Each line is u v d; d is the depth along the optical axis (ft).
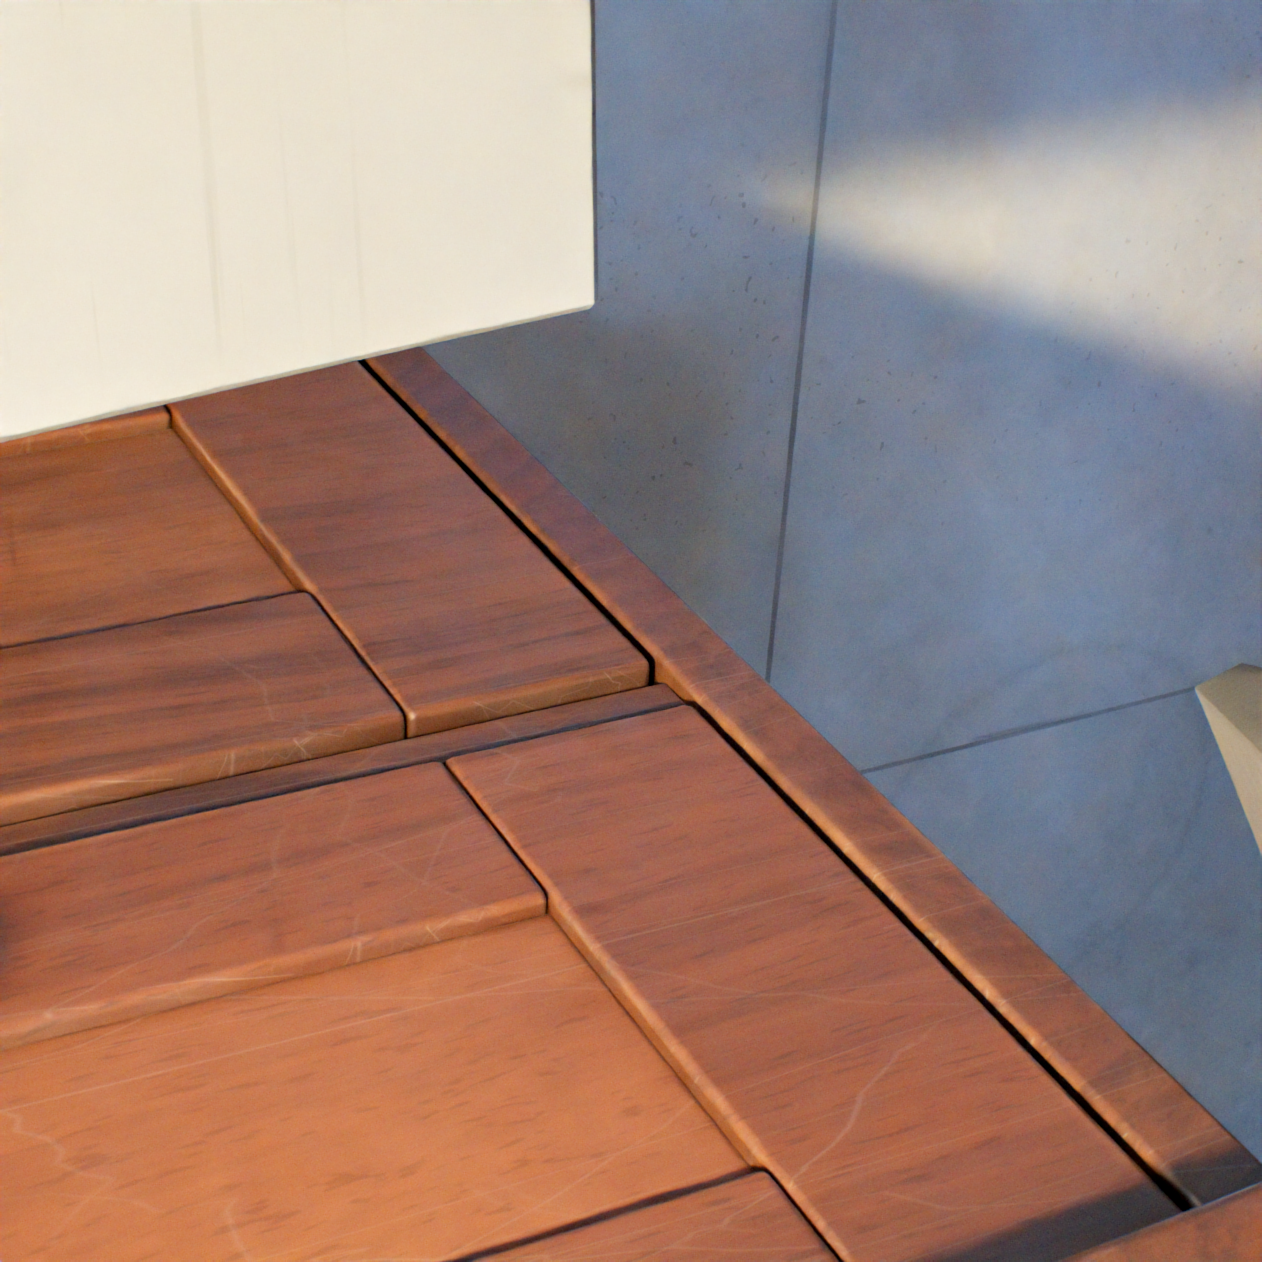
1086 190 3.953
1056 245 3.979
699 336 3.733
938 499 4.124
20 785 1.501
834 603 4.125
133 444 1.946
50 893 1.408
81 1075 1.292
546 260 1.277
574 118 1.244
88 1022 1.326
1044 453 4.189
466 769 1.549
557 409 3.675
